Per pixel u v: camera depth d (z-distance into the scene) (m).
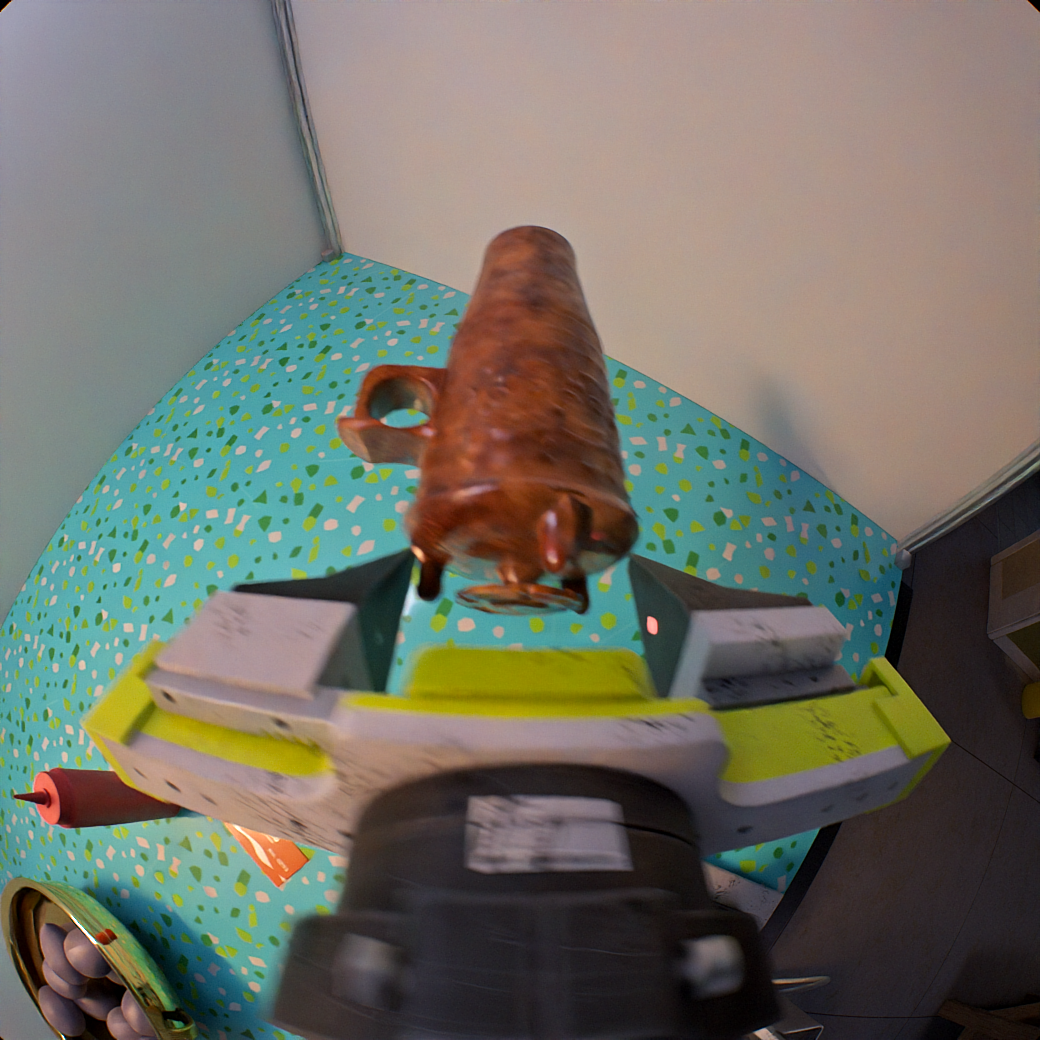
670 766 0.052
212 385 0.547
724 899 0.292
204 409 0.528
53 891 0.171
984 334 0.225
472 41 0.272
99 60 0.135
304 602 0.092
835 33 0.124
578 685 0.058
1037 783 0.927
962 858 0.869
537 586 0.118
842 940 0.823
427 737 0.051
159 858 0.287
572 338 0.138
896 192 0.202
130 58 0.166
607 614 0.428
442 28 0.265
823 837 0.326
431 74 0.324
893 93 0.136
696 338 0.464
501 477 0.108
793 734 0.072
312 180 0.531
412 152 0.437
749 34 0.166
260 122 0.388
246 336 0.589
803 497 0.491
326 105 0.407
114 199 0.292
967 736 1.110
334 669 0.081
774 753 0.069
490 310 0.142
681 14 0.177
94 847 0.271
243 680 0.068
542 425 0.118
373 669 0.106
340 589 0.104
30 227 0.210
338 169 0.513
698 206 0.333
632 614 0.429
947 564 1.443
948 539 1.497
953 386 0.284
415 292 0.623
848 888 0.921
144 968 0.172
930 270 0.229
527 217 0.452
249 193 0.462
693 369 0.503
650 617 0.127
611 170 0.349
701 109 0.249
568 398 0.125
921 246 0.220
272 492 0.474
